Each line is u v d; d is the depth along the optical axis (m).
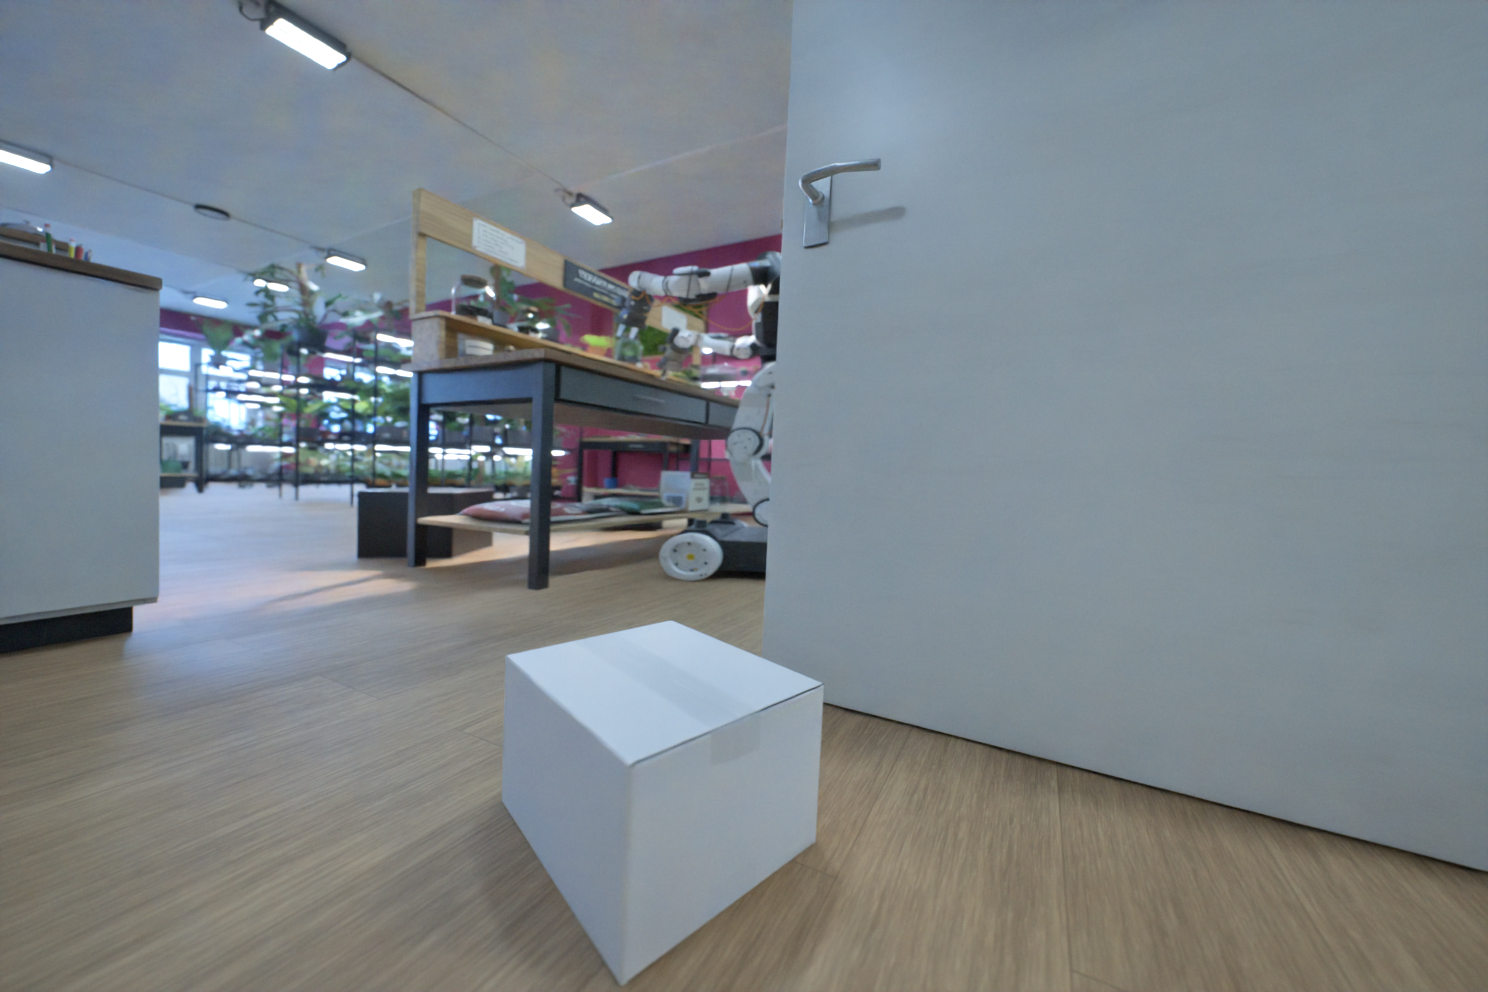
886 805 0.549
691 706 0.428
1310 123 0.519
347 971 0.354
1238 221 0.546
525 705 0.486
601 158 2.984
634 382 1.758
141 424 0.970
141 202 3.665
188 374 6.864
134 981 0.343
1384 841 0.501
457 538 1.916
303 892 0.417
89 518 0.924
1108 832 0.517
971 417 0.675
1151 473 0.584
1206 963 0.378
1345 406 0.510
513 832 0.492
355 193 3.455
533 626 1.127
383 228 3.936
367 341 3.954
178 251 4.525
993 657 0.666
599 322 4.801
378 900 0.412
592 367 1.543
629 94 2.468
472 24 2.101
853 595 0.755
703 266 4.156
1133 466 0.592
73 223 4.033
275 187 3.409
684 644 0.581
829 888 0.437
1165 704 0.581
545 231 3.932
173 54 2.304
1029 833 0.512
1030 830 0.517
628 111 2.585
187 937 0.375
